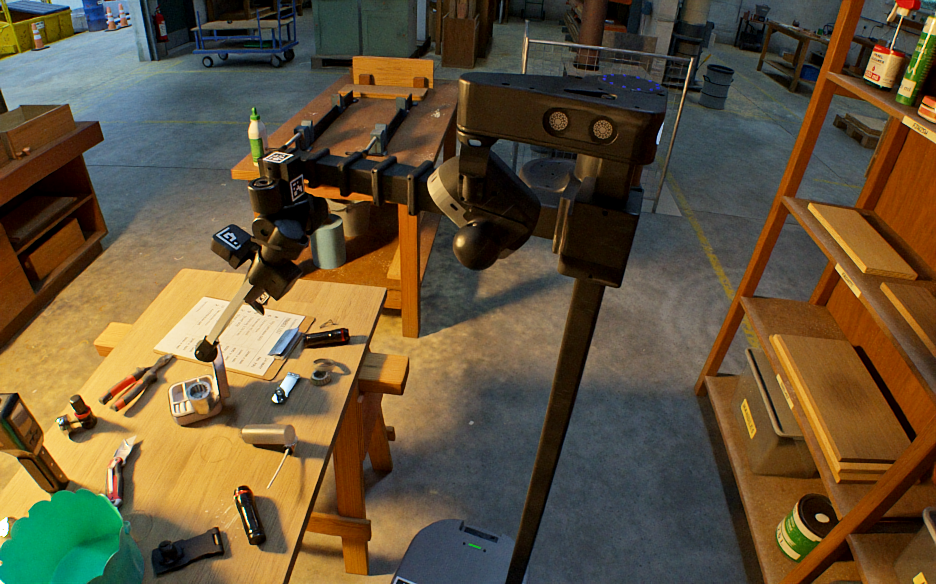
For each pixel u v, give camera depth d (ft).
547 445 2.700
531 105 1.478
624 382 7.056
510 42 26.073
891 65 3.697
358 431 3.937
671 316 8.289
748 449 5.719
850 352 4.877
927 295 3.632
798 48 25.770
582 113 1.447
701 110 18.414
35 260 7.335
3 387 6.143
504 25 30.733
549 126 1.503
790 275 9.563
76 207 7.913
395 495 5.510
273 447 3.151
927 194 4.194
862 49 28.387
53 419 5.845
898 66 3.688
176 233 9.467
